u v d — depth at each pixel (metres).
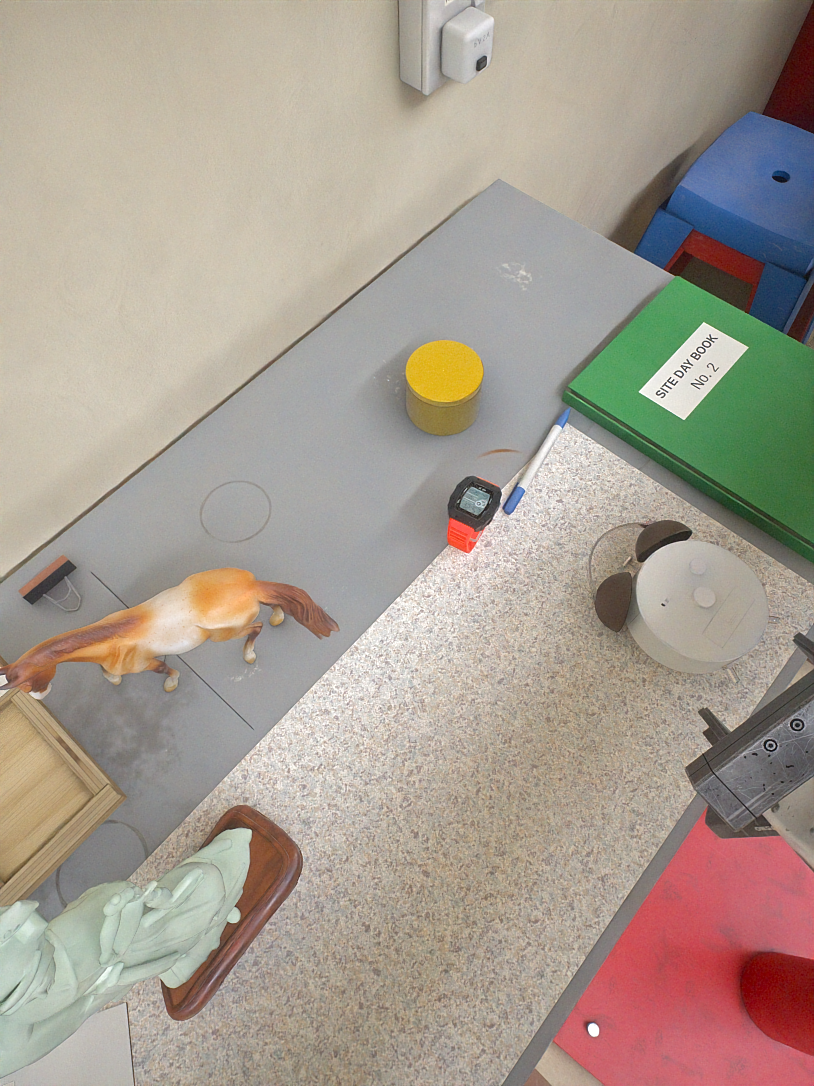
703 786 0.352
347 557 0.675
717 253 1.277
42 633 0.647
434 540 0.682
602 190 1.282
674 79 1.230
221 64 0.564
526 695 0.613
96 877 0.557
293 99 0.637
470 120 0.855
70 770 0.534
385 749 0.594
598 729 0.599
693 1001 1.127
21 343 0.578
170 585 0.665
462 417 0.713
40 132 0.492
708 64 1.304
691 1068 1.090
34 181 0.509
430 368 0.701
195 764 0.593
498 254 0.849
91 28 0.478
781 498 0.673
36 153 0.499
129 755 0.597
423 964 0.526
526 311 0.809
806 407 0.719
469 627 0.641
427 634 0.638
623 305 0.810
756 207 1.221
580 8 0.891
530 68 0.886
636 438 0.711
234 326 0.756
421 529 0.687
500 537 0.680
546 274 0.833
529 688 0.615
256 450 0.731
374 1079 0.497
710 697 0.609
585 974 0.523
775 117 1.725
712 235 1.257
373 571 0.668
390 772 0.586
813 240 1.183
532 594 0.654
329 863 0.557
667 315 0.776
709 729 0.481
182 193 0.607
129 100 0.526
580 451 0.722
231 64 0.571
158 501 0.706
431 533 0.685
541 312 0.807
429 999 0.517
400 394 0.760
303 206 0.727
